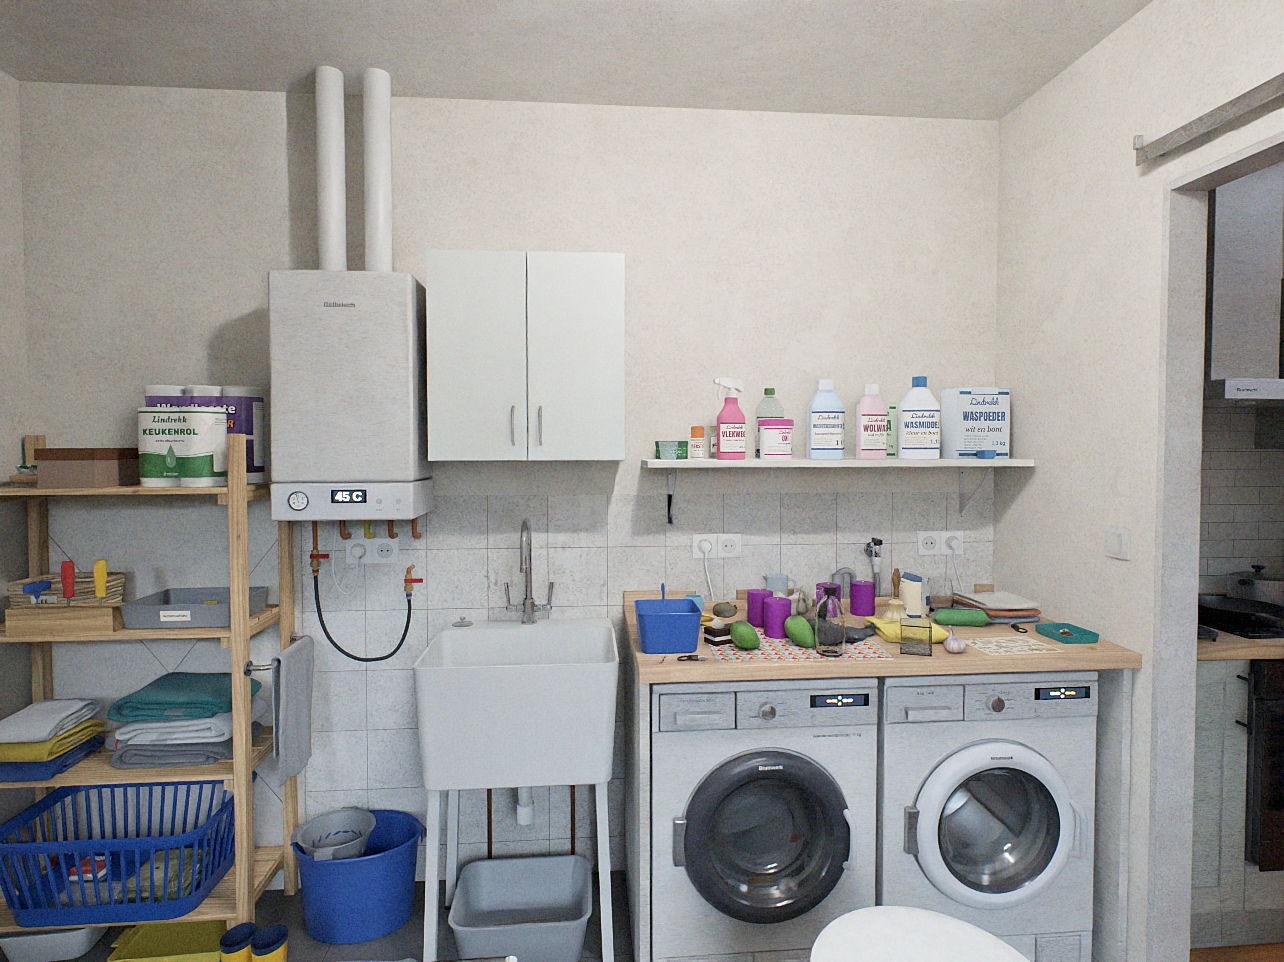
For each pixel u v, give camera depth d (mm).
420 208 2262
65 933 1938
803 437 2394
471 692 1832
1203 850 1944
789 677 1725
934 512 2439
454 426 2028
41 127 2157
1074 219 2049
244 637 1929
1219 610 2074
